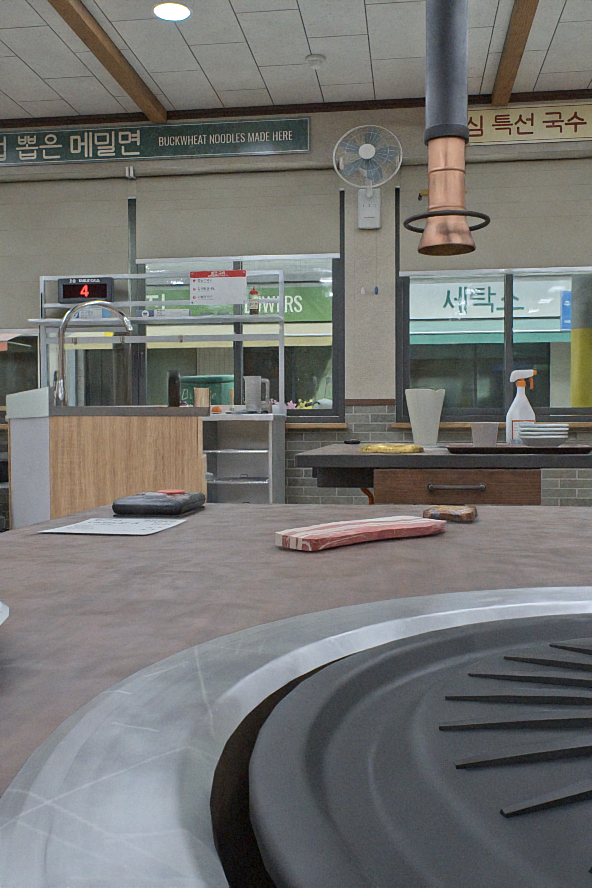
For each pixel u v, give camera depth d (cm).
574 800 16.3
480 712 21.5
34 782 17.6
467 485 207.6
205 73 466.8
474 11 397.7
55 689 24.6
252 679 25.0
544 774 17.6
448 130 257.9
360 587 39.7
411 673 27.7
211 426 501.4
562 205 493.3
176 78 473.5
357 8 394.4
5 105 512.6
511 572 43.6
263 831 15.9
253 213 516.3
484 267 499.7
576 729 19.9
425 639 29.4
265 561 47.3
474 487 203.5
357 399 514.3
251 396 491.2
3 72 464.5
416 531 56.8
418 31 417.7
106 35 417.9
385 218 510.0
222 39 425.6
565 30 417.3
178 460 267.3
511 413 310.1
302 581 41.3
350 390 515.4
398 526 56.4
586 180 491.5
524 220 496.1
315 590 39.0
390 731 22.1
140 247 525.8
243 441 512.9
